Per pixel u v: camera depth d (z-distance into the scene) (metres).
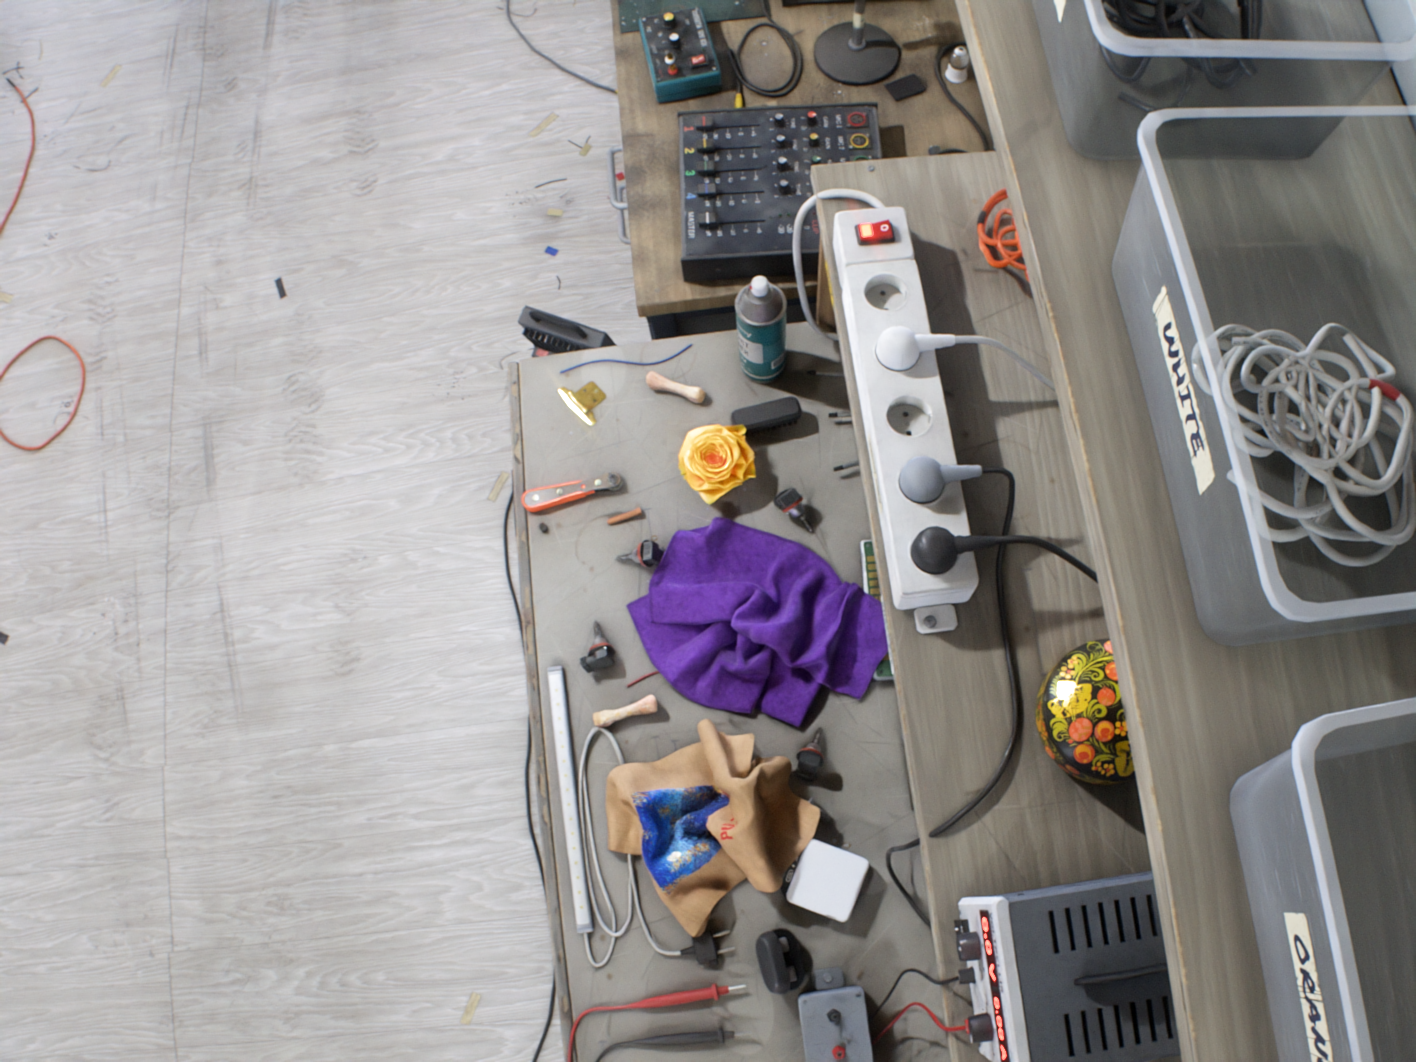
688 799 1.136
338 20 2.336
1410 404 0.526
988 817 0.853
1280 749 0.526
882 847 1.145
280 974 1.882
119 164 2.252
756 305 1.102
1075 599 0.890
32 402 2.122
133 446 2.098
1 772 1.953
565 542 1.213
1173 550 0.547
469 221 2.206
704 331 1.439
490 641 2.013
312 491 2.075
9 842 1.924
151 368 2.137
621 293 2.166
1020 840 0.849
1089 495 0.558
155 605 2.026
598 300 2.163
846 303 0.924
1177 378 0.505
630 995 1.112
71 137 2.271
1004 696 0.873
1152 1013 0.679
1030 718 0.869
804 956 1.122
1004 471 0.851
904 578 0.846
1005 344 0.939
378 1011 1.871
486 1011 1.874
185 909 1.903
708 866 1.108
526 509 1.224
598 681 1.180
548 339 1.877
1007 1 0.624
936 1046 1.103
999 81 0.609
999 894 0.841
